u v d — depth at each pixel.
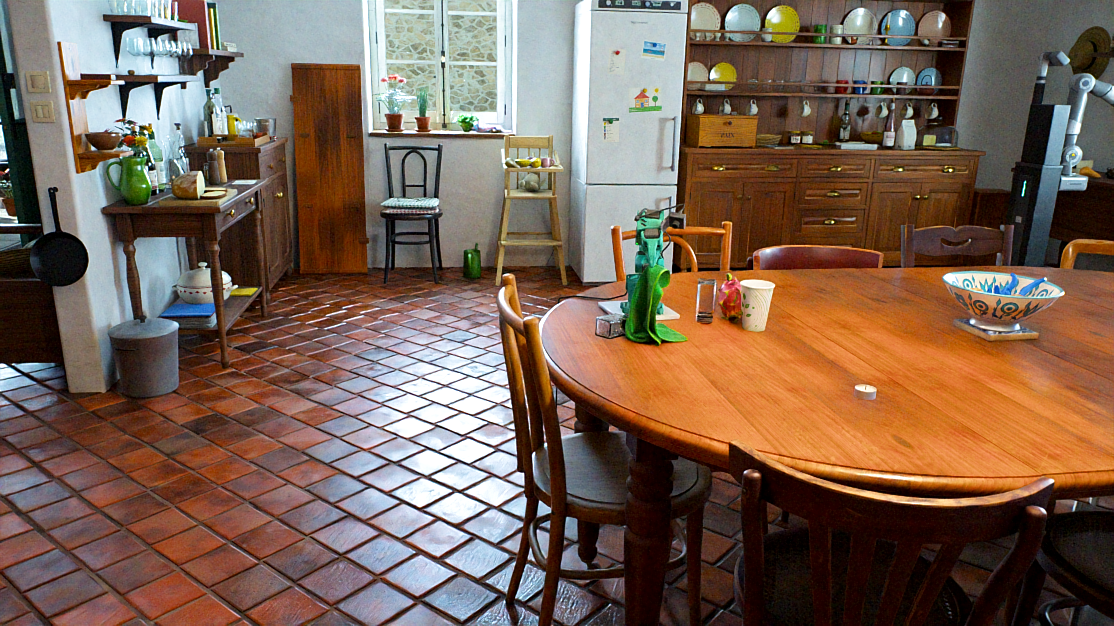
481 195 5.801
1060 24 5.909
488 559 2.328
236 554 2.325
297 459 2.908
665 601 2.155
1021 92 6.130
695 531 1.794
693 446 1.340
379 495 2.669
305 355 3.991
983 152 5.643
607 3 4.872
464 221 5.836
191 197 3.554
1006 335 1.881
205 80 5.004
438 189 5.578
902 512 1.105
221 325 3.718
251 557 2.322
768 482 1.205
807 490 1.156
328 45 5.386
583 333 1.872
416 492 2.693
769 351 1.773
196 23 4.375
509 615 2.086
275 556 2.319
